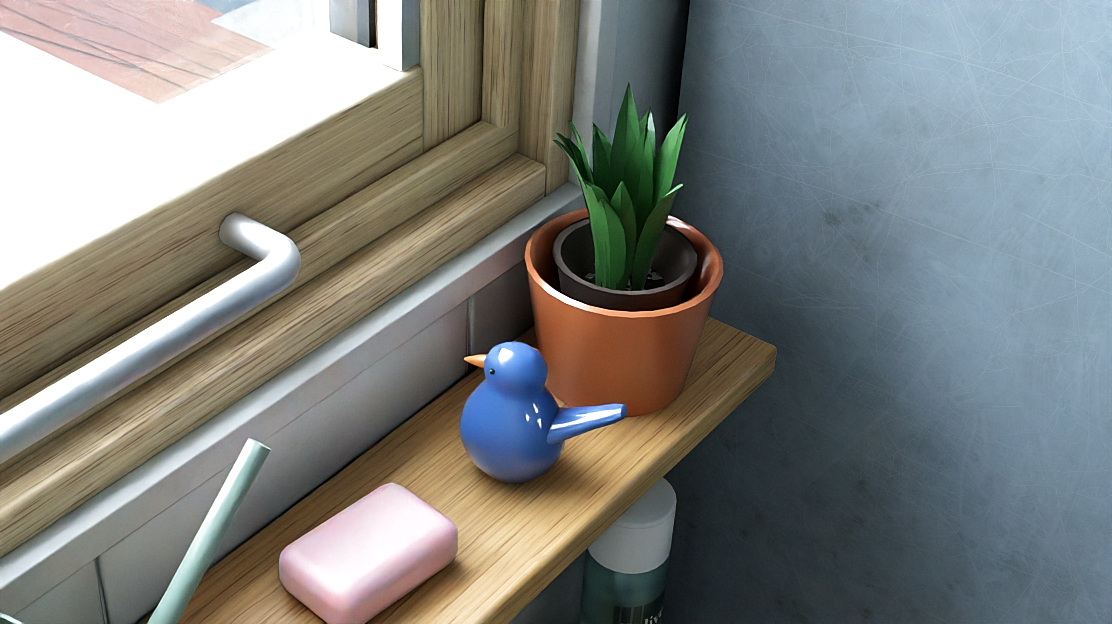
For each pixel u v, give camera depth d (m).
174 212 0.696
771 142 0.888
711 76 0.892
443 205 0.834
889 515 0.959
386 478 0.789
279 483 0.757
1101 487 0.859
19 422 0.602
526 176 0.864
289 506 0.772
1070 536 0.886
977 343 0.865
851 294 0.902
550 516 0.773
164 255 0.701
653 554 0.959
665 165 0.812
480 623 0.716
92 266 0.667
